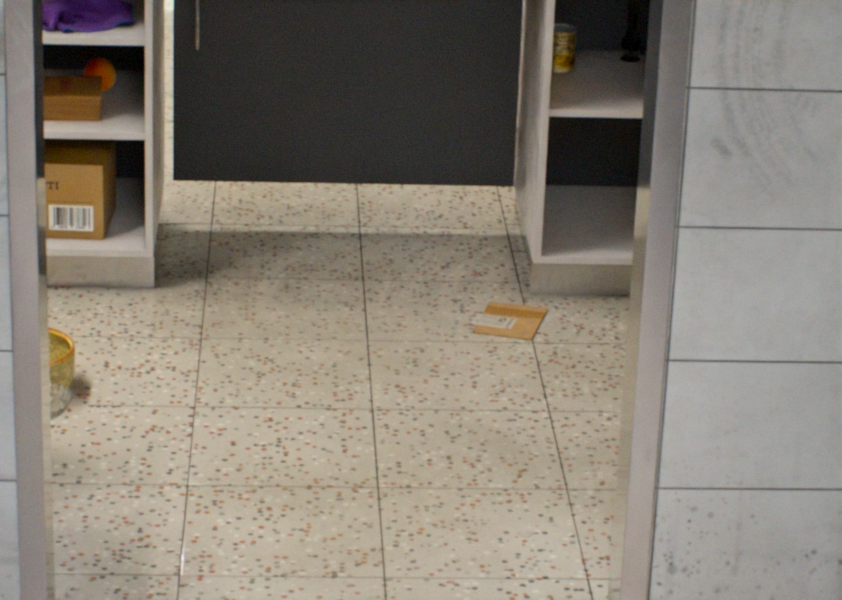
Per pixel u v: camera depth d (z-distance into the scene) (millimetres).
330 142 6532
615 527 4523
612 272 6191
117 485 5094
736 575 4448
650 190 4164
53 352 5620
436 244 6512
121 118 6066
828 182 4178
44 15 5914
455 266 6364
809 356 4295
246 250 6418
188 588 4689
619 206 6494
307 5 6391
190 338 5849
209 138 6511
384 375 5684
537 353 5840
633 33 6397
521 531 4966
